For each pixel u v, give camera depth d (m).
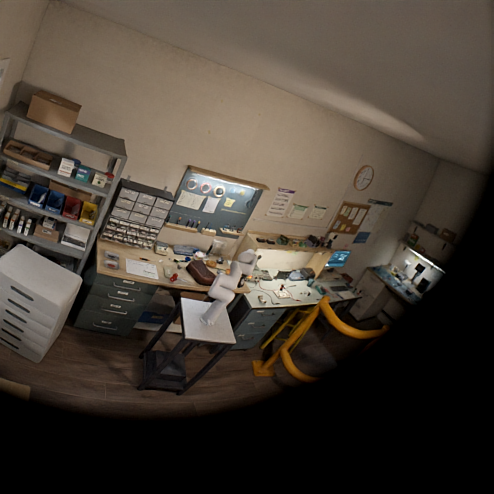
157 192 2.465
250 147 2.639
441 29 0.237
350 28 0.398
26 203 2.036
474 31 0.191
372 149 2.855
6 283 1.505
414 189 3.059
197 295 2.518
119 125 2.486
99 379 1.491
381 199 2.951
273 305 2.069
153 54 2.487
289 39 0.649
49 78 2.398
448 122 0.640
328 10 0.376
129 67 2.470
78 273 2.095
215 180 2.598
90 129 2.405
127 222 2.455
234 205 2.640
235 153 2.624
